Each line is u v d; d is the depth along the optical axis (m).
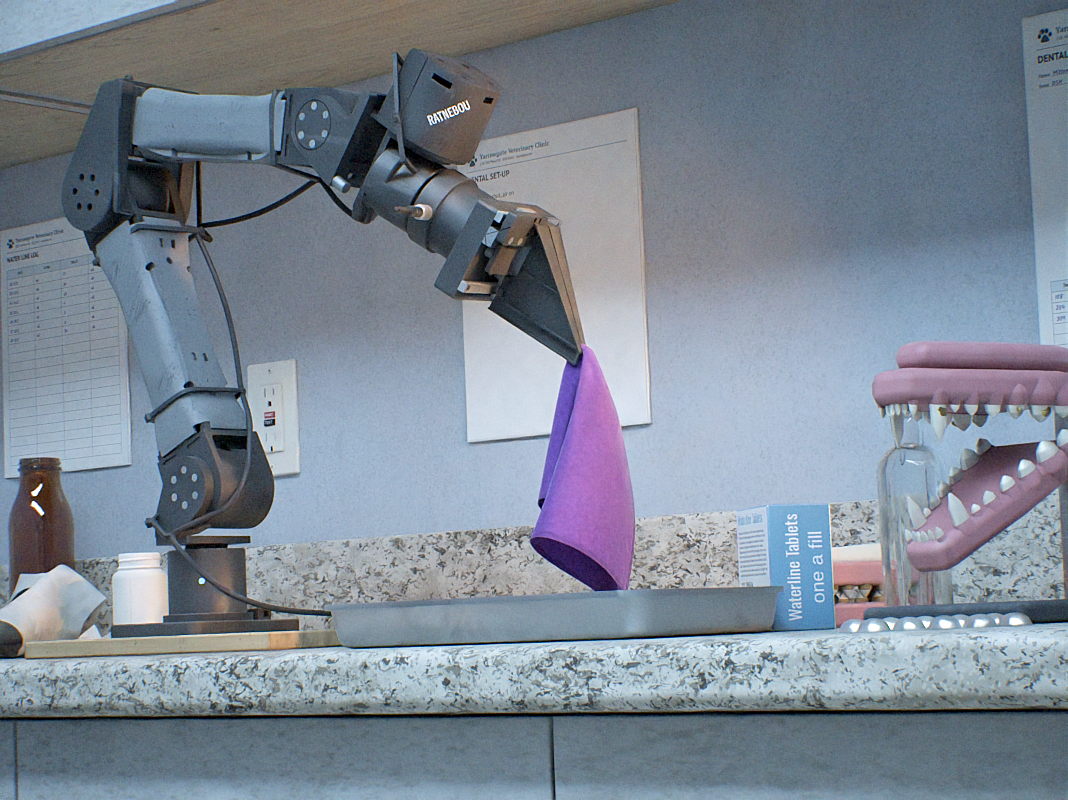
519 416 2.223
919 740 1.241
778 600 1.631
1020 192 1.898
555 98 2.216
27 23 2.201
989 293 1.913
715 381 2.084
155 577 2.098
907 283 1.962
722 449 2.076
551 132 2.212
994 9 1.920
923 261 1.953
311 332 2.413
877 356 1.978
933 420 1.477
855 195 1.999
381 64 2.315
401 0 2.082
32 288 2.702
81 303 2.644
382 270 2.352
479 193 1.757
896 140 1.975
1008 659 1.170
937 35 1.954
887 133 1.981
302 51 2.251
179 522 1.877
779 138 2.051
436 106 1.739
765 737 1.303
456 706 1.406
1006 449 1.564
